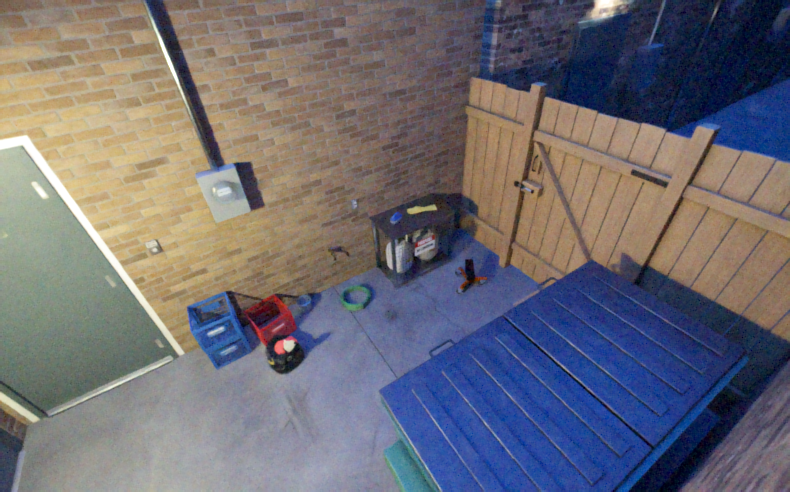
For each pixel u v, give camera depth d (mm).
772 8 6232
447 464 1596
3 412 2747
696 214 2279
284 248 3375
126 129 2264
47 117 2039
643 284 2763
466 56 3362
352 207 3551
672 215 2391
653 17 4614
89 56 2003
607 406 1765
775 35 6714
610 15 4156
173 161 2498
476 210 4212
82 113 2111
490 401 1810
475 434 1690
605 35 4222
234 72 2419
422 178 3869
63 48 1934
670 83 5751
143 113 2267
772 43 7142
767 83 8182
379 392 1882
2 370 2616
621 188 2632
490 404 1798
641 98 5504
